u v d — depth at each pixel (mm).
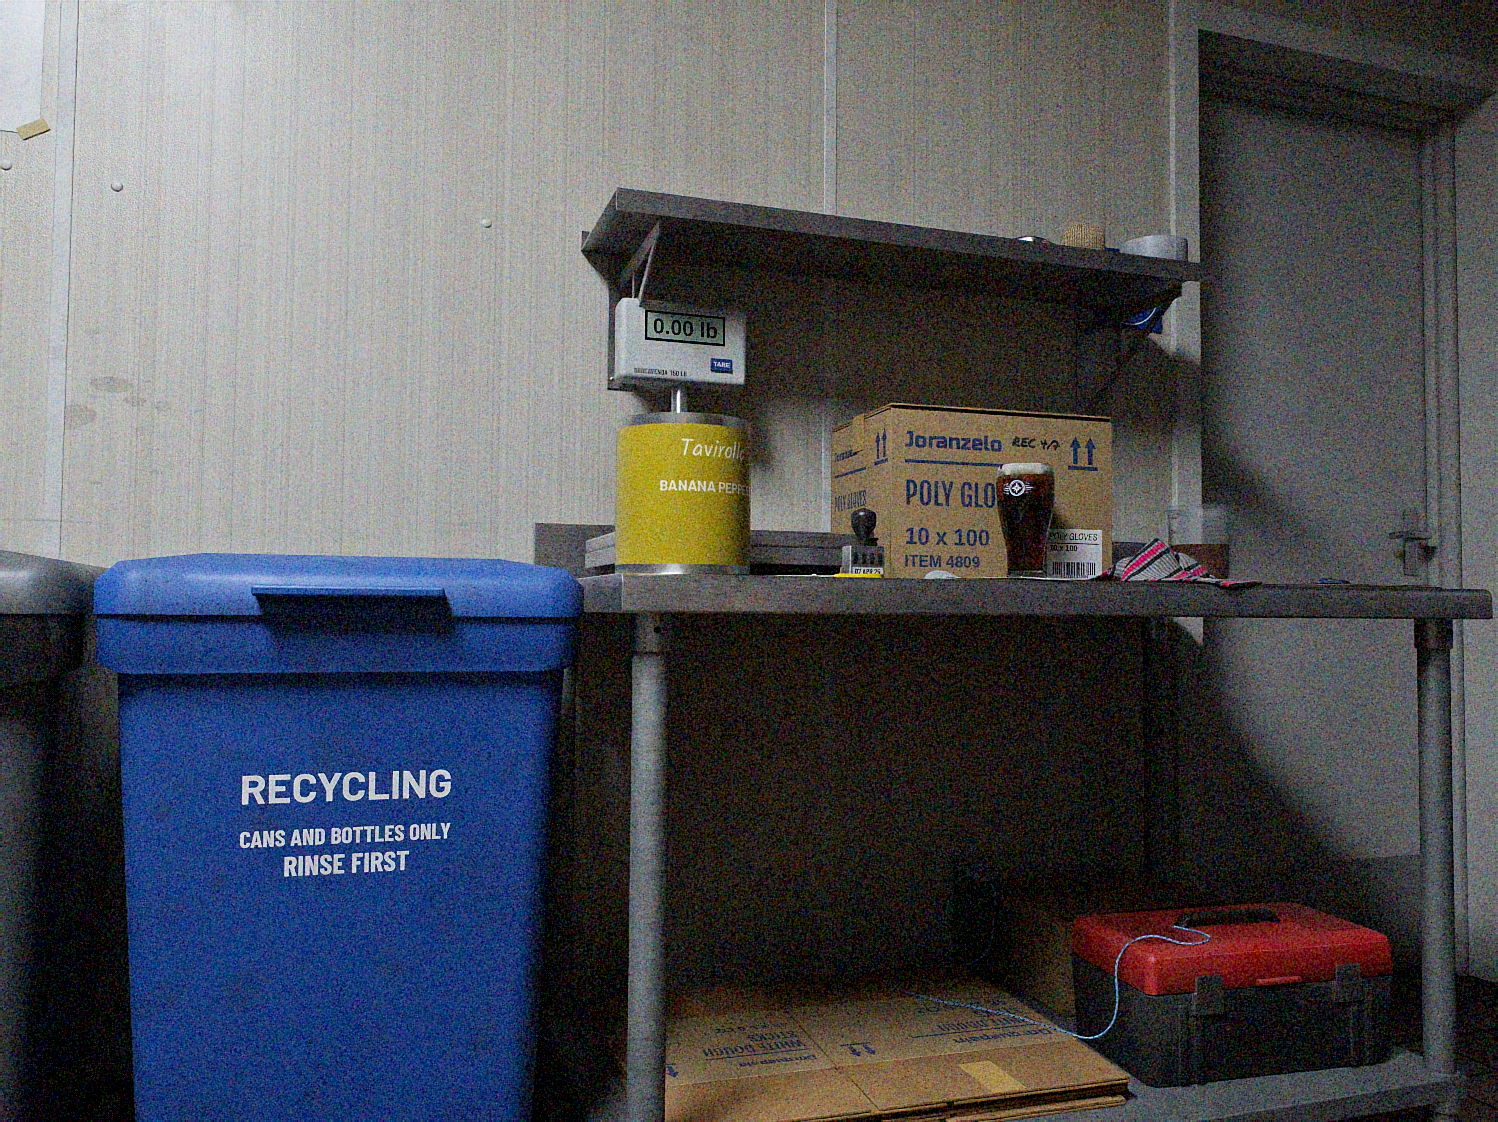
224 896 1126
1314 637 2579
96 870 1357
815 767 2004
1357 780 2604
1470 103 2646
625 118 1936
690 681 1936
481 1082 1205
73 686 1158
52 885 1130
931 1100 1372
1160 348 2275
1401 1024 2293
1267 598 1428
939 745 2084
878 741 2045
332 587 1102
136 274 1685
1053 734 2163
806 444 2021
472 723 1188
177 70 1713
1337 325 2635
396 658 1147
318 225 1770
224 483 1713
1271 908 1726
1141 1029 1512
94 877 1347
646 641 1204
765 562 1488
